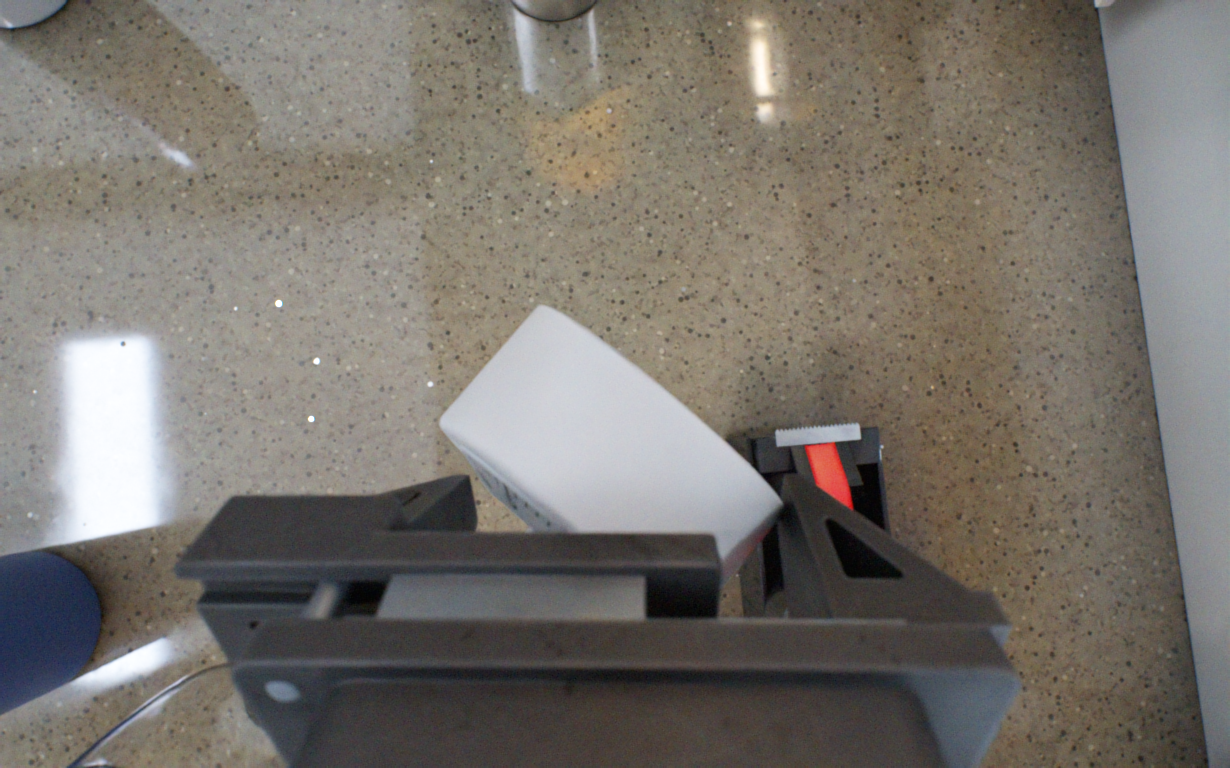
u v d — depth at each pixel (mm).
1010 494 340
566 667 80
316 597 96
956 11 358
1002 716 83
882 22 356
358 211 338
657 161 346
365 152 340
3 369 326
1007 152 353
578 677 81
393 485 329
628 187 344
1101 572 338
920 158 351
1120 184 354
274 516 105
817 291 344
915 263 347
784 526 152
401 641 84
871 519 303
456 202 340
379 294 335
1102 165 354
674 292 341
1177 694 335
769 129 349
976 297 347
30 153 334
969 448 340
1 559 296
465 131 343
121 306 330
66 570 310
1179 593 339
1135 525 341
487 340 336
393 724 78
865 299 344
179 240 334
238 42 342
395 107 343
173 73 340
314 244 336
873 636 82
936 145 352
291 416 329
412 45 346
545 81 347
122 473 324
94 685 317
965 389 343
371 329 334
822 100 351
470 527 155
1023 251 349
